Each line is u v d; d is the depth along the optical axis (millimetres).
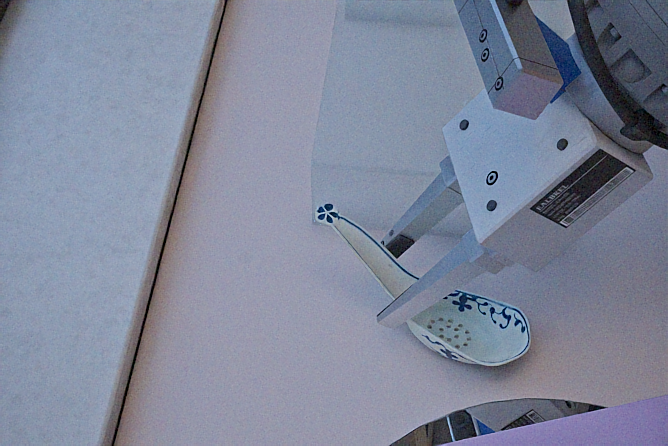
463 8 579
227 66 841
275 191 768
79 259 706
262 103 818
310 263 731
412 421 662
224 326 702
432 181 676
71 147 762
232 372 682
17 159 756
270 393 673
